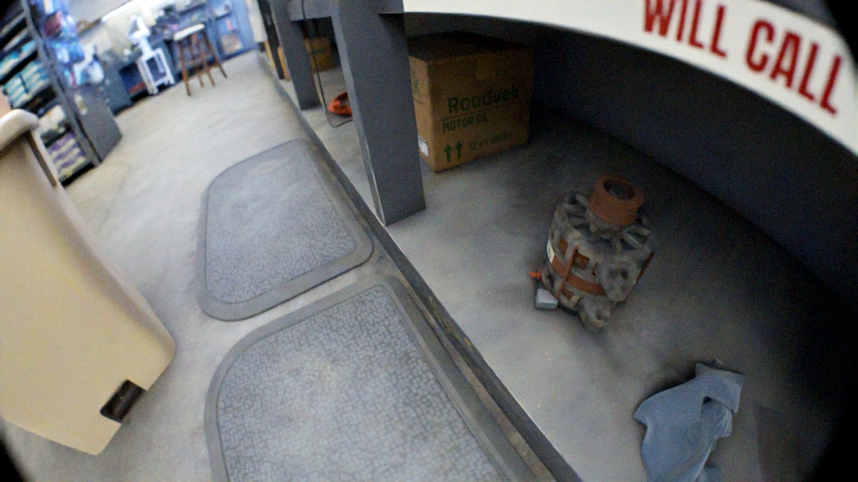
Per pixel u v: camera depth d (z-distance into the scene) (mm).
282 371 452
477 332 390
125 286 427
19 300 195
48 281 241
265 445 360
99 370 326
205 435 372
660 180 582
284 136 1183
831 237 265
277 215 765
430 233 536
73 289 281
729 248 414
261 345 490
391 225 561
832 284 269
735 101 398
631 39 113
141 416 381
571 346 354
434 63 516
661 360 311
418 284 509
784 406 196
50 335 243
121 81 3428
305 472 333
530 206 560
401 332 492
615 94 674
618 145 704
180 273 657
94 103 1624
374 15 334
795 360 230
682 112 527
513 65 579
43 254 231
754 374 249
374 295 553
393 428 378
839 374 169
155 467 315
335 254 639
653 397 267
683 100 512
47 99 1228
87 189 1295
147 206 949
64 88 1201
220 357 483
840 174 223
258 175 943
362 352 471
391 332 494
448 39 677
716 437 206
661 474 207
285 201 808
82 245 303
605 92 699
